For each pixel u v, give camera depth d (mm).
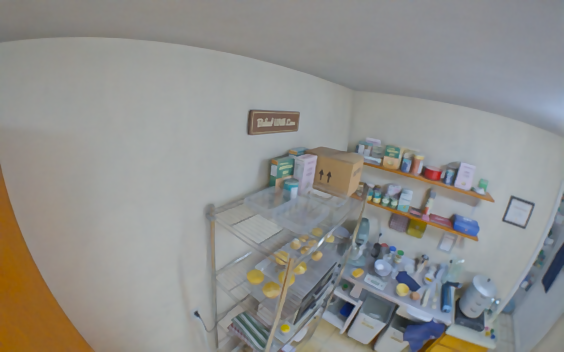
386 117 1665
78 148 529
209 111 825
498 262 842
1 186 348
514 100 401
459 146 1184
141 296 783
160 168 739
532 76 170
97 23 380
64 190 518
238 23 464
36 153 439
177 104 726
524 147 686
